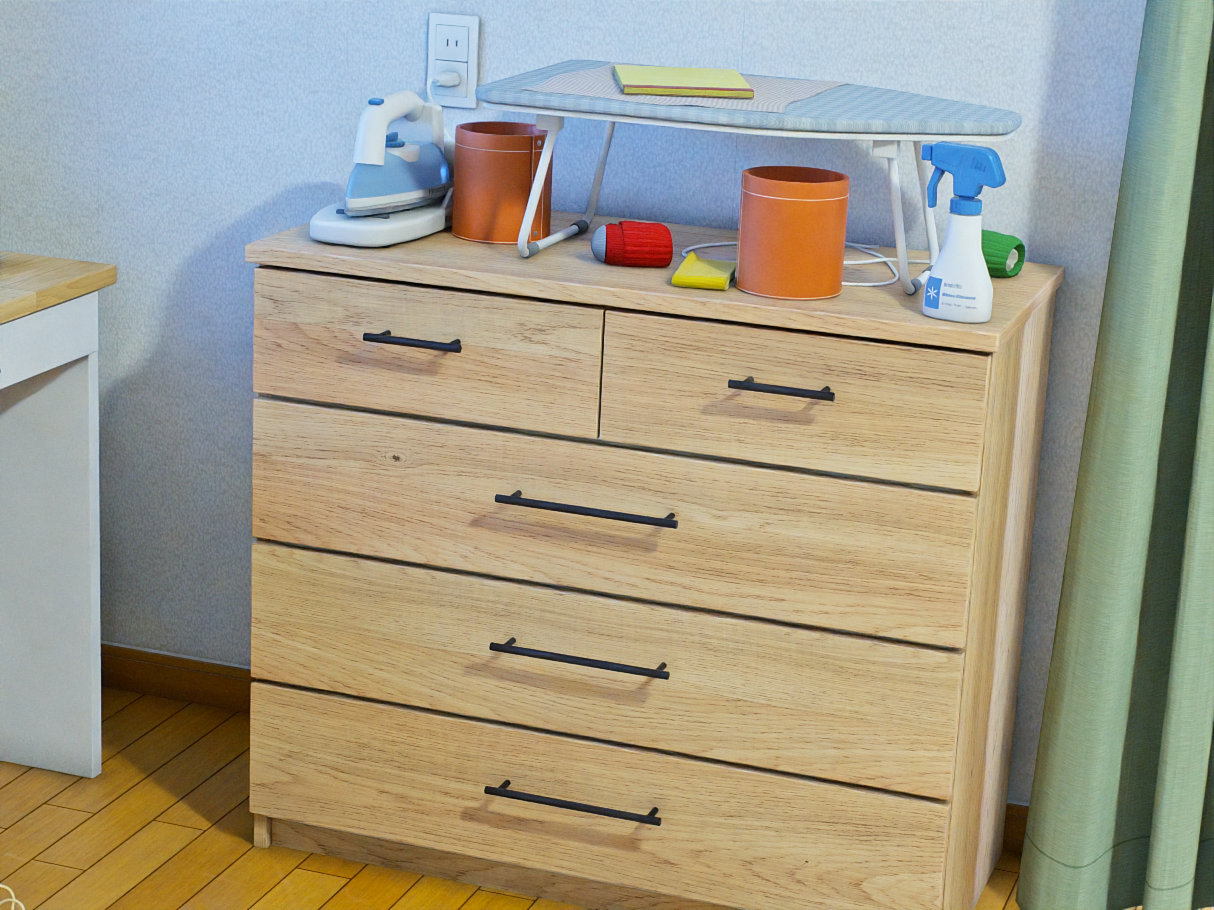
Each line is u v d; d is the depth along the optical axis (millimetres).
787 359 2813
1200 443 2843
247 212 3477
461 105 3325
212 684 3671
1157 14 2783
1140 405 2869
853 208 3191
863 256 3103
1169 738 2934
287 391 3033
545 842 3065
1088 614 2956
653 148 3260
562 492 2944
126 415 3621
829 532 2846
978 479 2778
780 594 2884
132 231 3545
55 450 3304
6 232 3614
